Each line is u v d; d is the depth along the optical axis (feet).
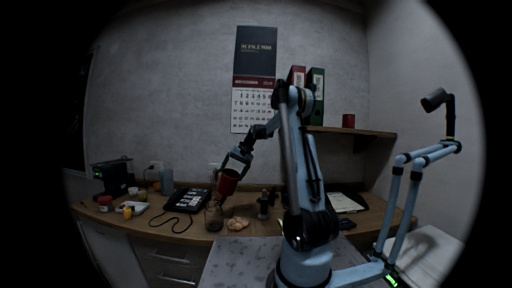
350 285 0.748
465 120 1.259
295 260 0.720
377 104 3.303
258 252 1.402
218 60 3.107
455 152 0.867
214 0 2.877
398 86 2.603
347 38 3.323
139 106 3.016
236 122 3.289
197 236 1.706
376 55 3.129
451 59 1.285
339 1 3.084
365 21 3.252
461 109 1.310
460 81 1.230
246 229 1.970
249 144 2.013
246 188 3.400
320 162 3.610
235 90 3.207
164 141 3.185
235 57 3.127
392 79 2.744
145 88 2.983
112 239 1.614
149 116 3.076
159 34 2.840
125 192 2.502
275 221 2.214
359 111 3.569
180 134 3.209
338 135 3.580
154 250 1.636
